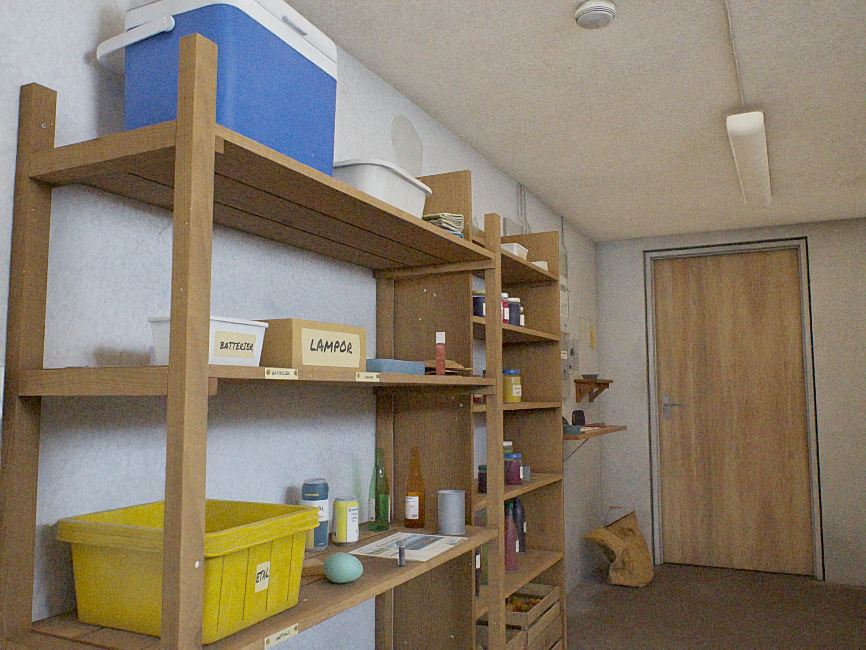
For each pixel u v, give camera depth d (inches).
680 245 184.08
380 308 88.26
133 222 56.11
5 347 46.40
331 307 80.06
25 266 46.31
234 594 44.34
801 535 170.21
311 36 56.47
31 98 47.36
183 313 39.68
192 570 38.94
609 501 186.45
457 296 88.64
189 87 40.98
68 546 49.77
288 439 72.17
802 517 170.44
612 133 112.37
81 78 52.42
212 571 42.51
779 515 172.63
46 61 49.93
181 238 40.23
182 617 38.14
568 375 152.60
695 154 122.32
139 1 50.80
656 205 155.57
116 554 45.23
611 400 188.44
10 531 44.62
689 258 186.91
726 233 179.42
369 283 87.61
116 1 55.53
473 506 85.96
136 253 56.24
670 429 185.38
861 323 164.81
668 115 105.09
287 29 53.43
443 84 94.38
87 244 52.28
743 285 180.60
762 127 101.38
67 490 49.91
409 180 68.58
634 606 146.21
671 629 131.74
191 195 40.20
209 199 41.42
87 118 52.74
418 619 87.25
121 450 54.12
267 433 69.32
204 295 40.72
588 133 112.35
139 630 44.47
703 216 165.34
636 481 183.89
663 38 82.19
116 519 50.75
